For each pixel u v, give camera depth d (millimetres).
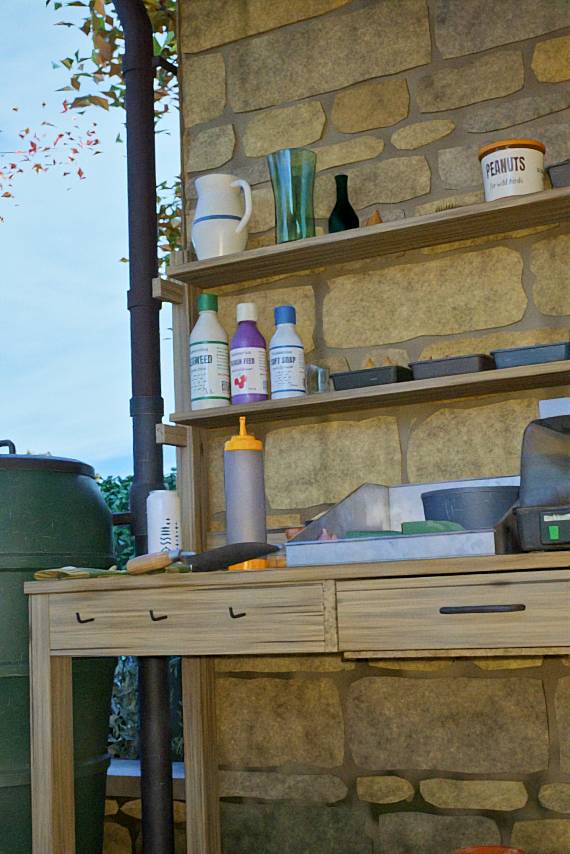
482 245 2371
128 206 2694
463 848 2072
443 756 2286
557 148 2311
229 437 2602
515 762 2219
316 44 2596
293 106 2616
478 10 2415
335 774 2402
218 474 2595
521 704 2221
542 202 2150
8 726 2233
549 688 2211
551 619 1664
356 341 2479
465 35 2424
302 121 2595
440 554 1764
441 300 2390
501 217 2227
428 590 1757
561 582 1663
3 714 2231
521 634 1682
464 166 2400
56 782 2066
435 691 2307
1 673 2227
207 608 1939
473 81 2406
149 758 2503
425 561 1753
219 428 2620
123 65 2740
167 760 2513
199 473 2565
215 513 2603
